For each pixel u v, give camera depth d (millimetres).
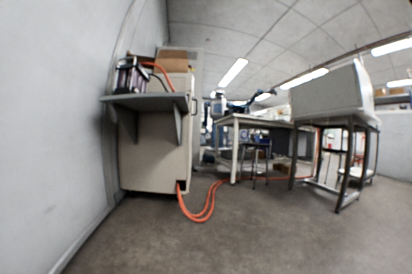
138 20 812
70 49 279
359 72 431
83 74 411
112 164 799
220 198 1068
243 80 5108
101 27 410
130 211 756
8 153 106
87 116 503
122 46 706
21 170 151
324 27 1341
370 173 920
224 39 2670
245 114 1320
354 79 475
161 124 879
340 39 1386
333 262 271
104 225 554
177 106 693
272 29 2006
